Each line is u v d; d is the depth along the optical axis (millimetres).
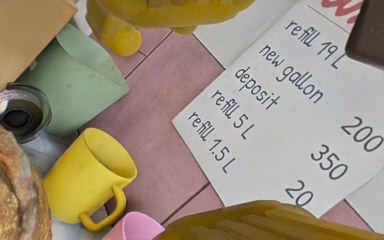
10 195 245
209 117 449
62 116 488
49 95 454
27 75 453
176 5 71
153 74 547
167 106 504
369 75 356
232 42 480
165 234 64
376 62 83
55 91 452
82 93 471
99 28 170
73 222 401
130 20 73
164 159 471
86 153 371
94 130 419
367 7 85
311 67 395
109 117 567
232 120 428
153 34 585
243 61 452
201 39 516
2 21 361
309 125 372
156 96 525
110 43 181
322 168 348
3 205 239
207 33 514
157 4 69
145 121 518
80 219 392
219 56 484
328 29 402
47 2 370
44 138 488
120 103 565
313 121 371
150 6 70
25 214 260
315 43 404
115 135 543
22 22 372
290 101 394
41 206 274
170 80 521
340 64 378
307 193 347
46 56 437
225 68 470
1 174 248
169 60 538
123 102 561
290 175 363
